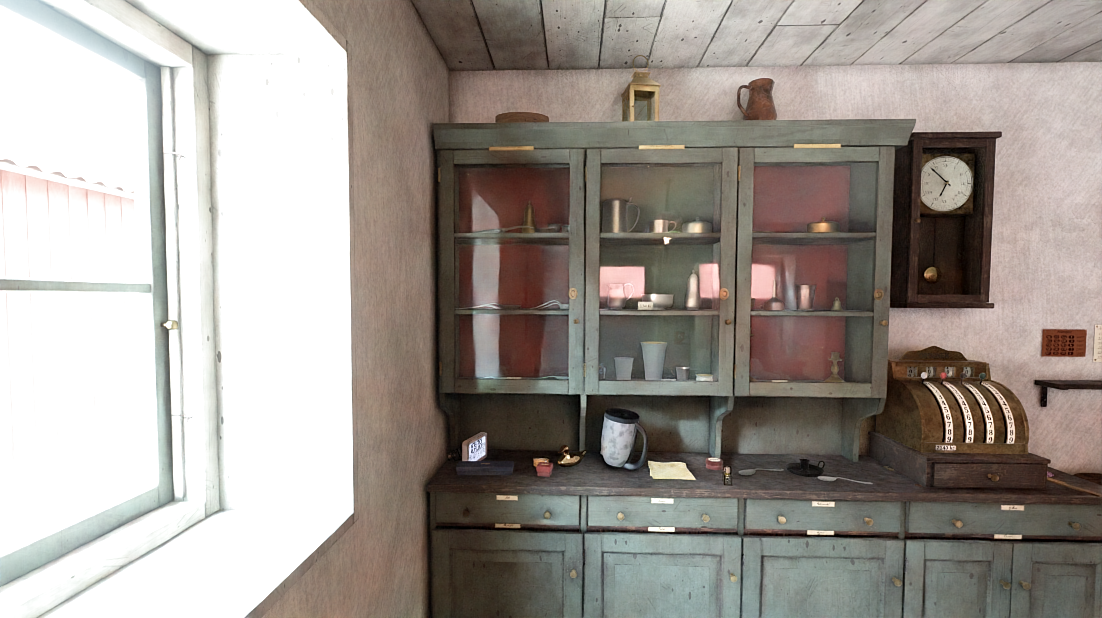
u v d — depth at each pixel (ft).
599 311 6.138
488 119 7.028
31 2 2.817
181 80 3.703
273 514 3.917
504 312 6.182
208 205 3.856
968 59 6.619
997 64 6.728
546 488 5.796
